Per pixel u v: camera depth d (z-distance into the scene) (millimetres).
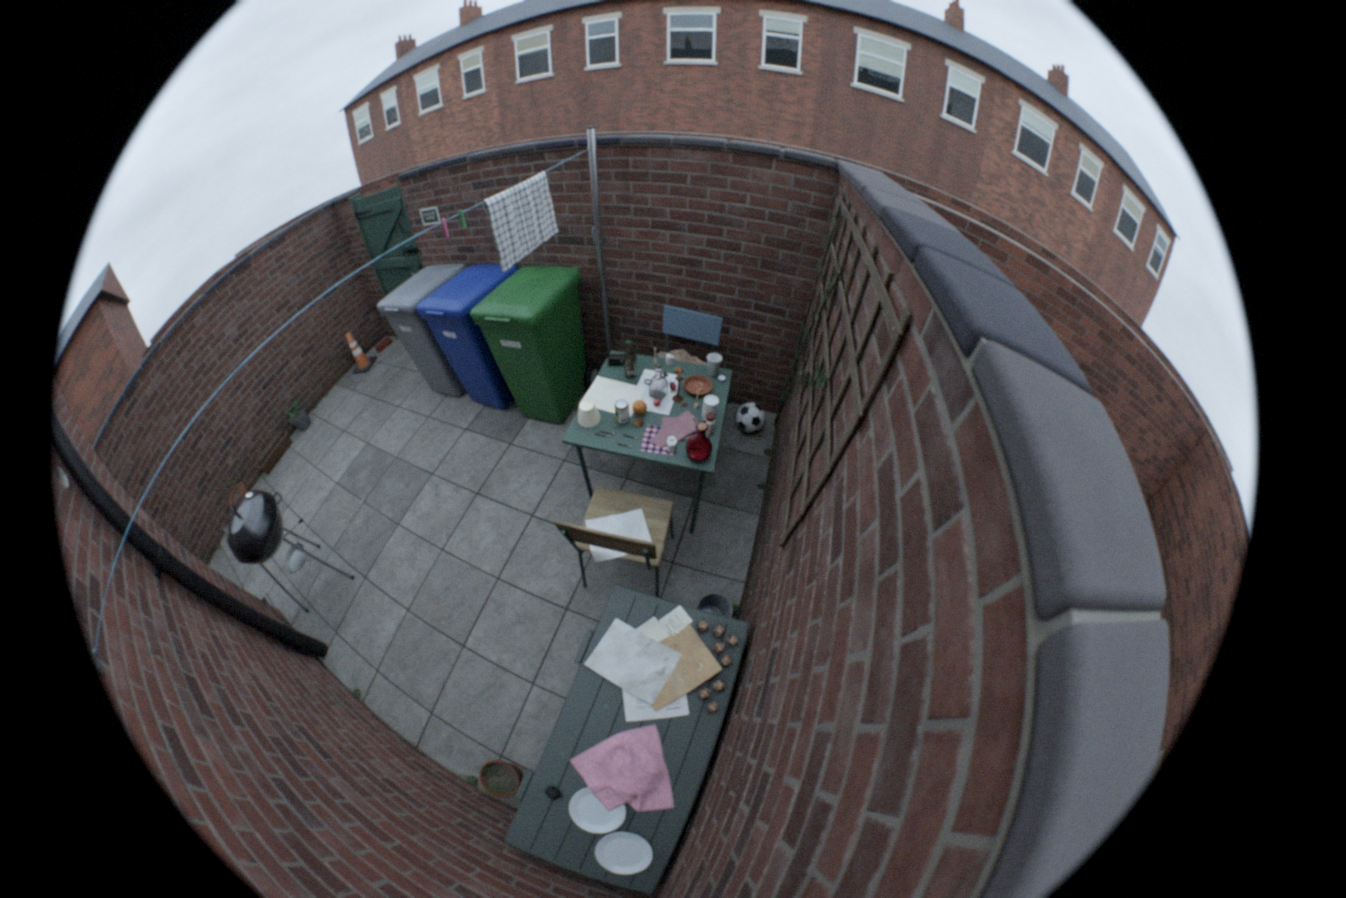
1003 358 262
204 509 1603
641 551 1369
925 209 767
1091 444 186
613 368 2003
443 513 2210
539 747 1351
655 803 822
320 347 2833
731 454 2529
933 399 431
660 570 2004
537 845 679
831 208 1562
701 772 898
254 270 1751
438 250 2553
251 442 2175
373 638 1611
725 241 1928
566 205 2024
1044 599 140
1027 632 150
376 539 2046
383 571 1905
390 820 518
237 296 1660
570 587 1933
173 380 1145
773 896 214
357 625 1643
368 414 2829
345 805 437
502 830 840
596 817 777
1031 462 195
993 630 199
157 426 1009
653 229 2008
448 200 2154
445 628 1722
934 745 193
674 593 1916
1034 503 181
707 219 1858
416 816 635
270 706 598
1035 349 287
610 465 2475
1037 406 216
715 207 1789
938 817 123
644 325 2577
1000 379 256
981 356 292
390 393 3005
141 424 809
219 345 1606
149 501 903
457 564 1985
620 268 2284
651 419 1758
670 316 2325
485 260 2522
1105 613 100
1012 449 224
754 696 890
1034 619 149
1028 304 388
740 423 2552
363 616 1689
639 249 2135
